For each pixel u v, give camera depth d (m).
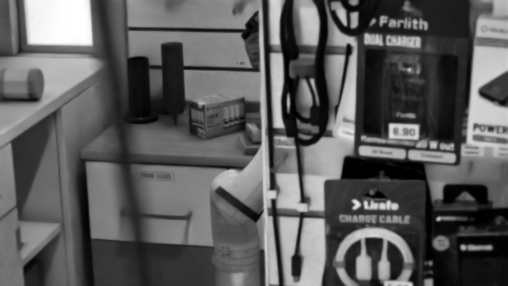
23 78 2.705
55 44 3.219
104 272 2.907
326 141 1.398
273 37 1.381
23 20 3.215
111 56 0.188
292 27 1.318
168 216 2.782
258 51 2.761
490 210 1.189
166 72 2.952
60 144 2.813
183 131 2.960
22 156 2.847
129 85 3.038
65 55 3.184
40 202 2.871
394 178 1.340
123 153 0.192
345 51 1.379
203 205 2.795
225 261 2.376
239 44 3.024
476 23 1.322
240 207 2.319
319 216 1.444
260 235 2.784
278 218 1.443
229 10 3.004
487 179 1.367
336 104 1.386
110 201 2.848
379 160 1.378
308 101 1.393
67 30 3.212
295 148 1.410
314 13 1.362
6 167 2.501
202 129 2.891
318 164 1.409
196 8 3.023
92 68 3.026
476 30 1.202
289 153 1.413
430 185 1.388
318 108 1.304
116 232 2.868
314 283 1.457
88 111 2.954
